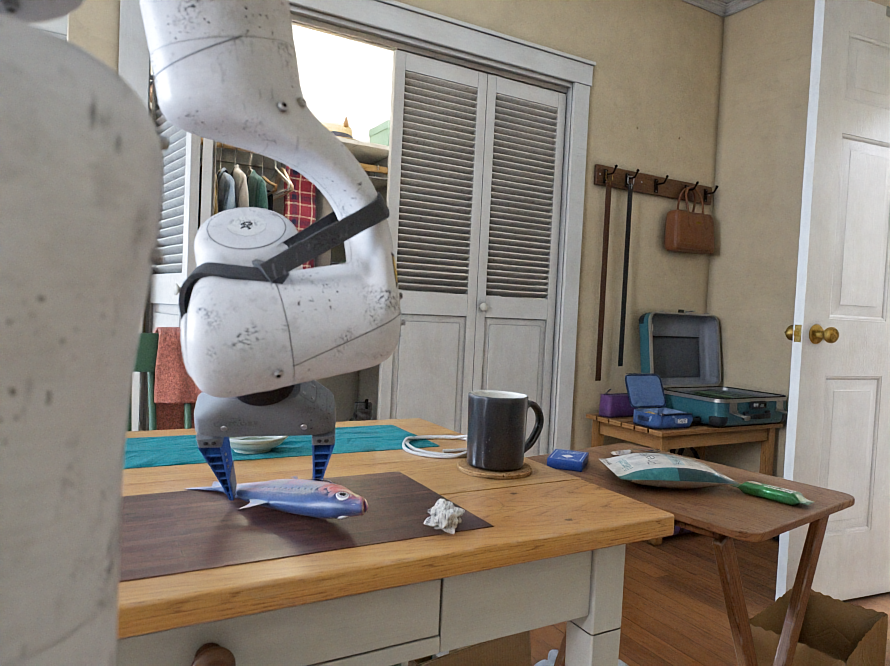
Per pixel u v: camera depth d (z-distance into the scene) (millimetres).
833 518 2161
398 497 703
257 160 3008
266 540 558
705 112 3381
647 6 3139
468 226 2760
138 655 475
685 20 3272
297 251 393
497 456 812
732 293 3330
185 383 1279
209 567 496
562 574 672
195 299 392
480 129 2742
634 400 2835
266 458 854
